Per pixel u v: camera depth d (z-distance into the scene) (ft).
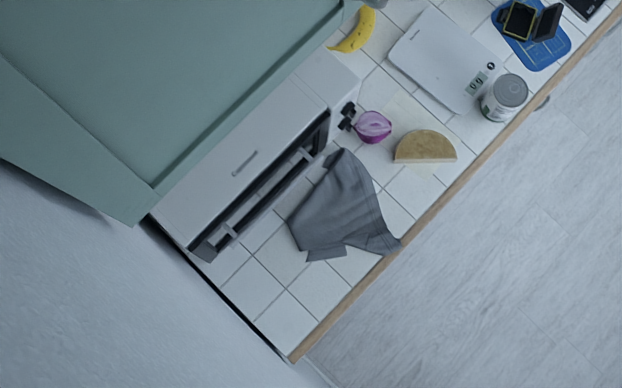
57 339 0.976
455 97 4.594
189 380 1.508
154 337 1.580
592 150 7.634
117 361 1.148
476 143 4.592
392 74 4.689
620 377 7.128
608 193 7.534
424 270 7.360
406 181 4.538
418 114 4.630
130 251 2.507
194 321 2.396
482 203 7.508
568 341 7.207
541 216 7.480
